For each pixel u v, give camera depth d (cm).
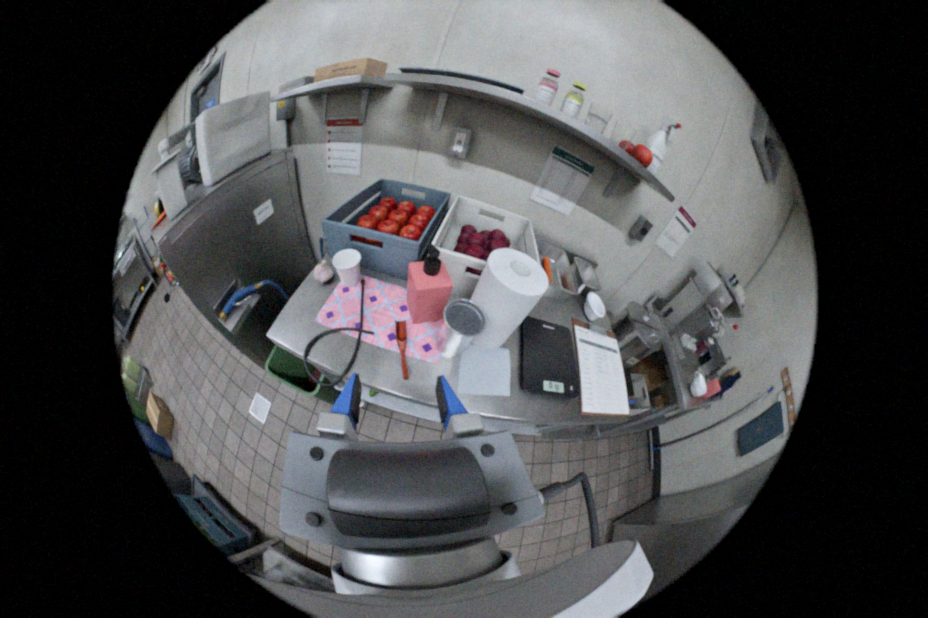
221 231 35.2
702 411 74.3
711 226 49.1
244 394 70.9
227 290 44.5
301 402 88.2
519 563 46.3
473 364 44.1
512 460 7.0
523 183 69.0
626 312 74.3
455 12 19.9
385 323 44.8
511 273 35.2
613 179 57.5
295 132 53.4
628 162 36.8
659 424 107.5
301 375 87.6
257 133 34.6
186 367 45.5
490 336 43.2
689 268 71.8
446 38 29.6
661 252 72.6
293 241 83.4
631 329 68.7
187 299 71.8
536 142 56.3
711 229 50.1
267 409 80.1
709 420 61.8
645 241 71.8
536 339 50.8
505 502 5.1
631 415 110.3
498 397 40.4
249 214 47.6
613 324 80.9
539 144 56.5
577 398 43.8
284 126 49.4
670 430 100.9
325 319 40.6
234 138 24.7
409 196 71.1
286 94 26.4
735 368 51.0
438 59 36.5
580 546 51.1
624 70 23.8
